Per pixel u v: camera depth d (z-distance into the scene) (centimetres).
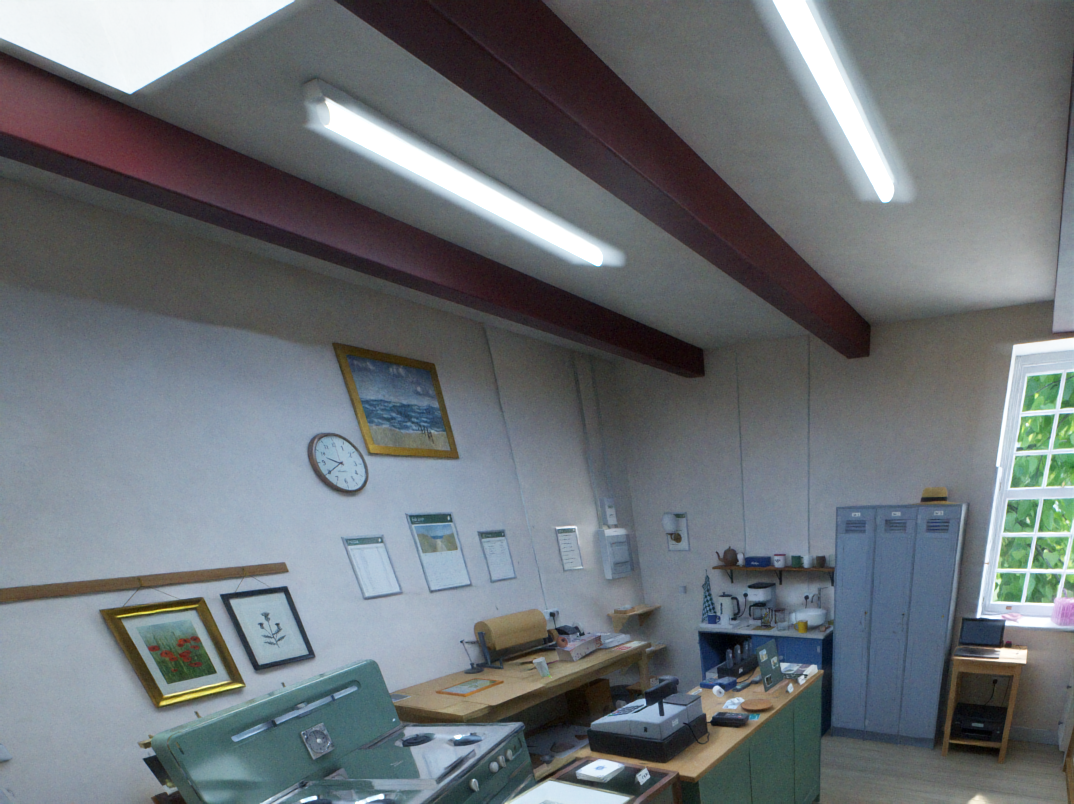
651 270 280.9
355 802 205.0
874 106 167.5
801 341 401.9
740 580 503.2
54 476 209.5
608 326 336.9
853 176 203.7
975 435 387.3
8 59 140.0
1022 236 255.4
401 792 211.3
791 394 419.8
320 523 290.1
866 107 164.5
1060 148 190.7
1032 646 434.4
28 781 215.7
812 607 488.7
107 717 232.1
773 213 228.4
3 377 195.9
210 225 224.9
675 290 308.3
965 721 433.2
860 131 167.5
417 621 345.6
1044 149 191.0
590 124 147.0
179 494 240.8
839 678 459.9
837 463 429.0
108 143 156.2
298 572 284.8
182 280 231.3
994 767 425.0
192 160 171.2
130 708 237.8
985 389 373.8
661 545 517.7
